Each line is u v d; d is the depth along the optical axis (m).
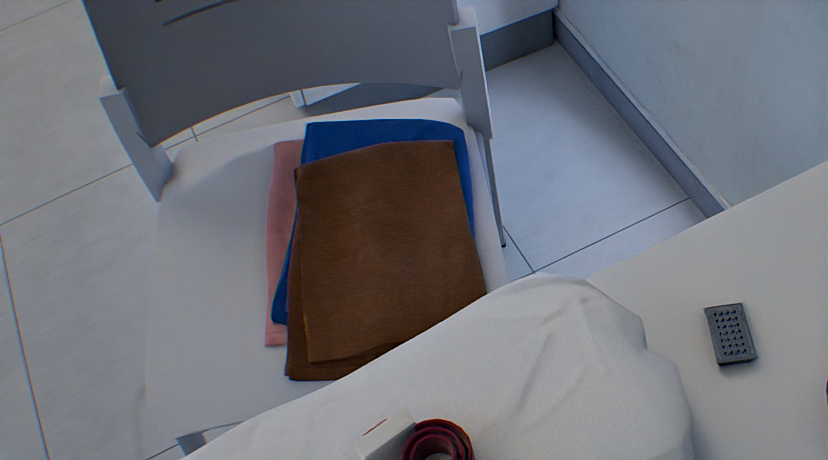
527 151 1.893
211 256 1.178
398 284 1.112
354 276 1.131
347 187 1.200
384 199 1.180
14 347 1.594
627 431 0.618
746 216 0.827
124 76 1.112
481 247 1.197
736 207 0.832
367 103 1.904
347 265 1.143
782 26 1.323
